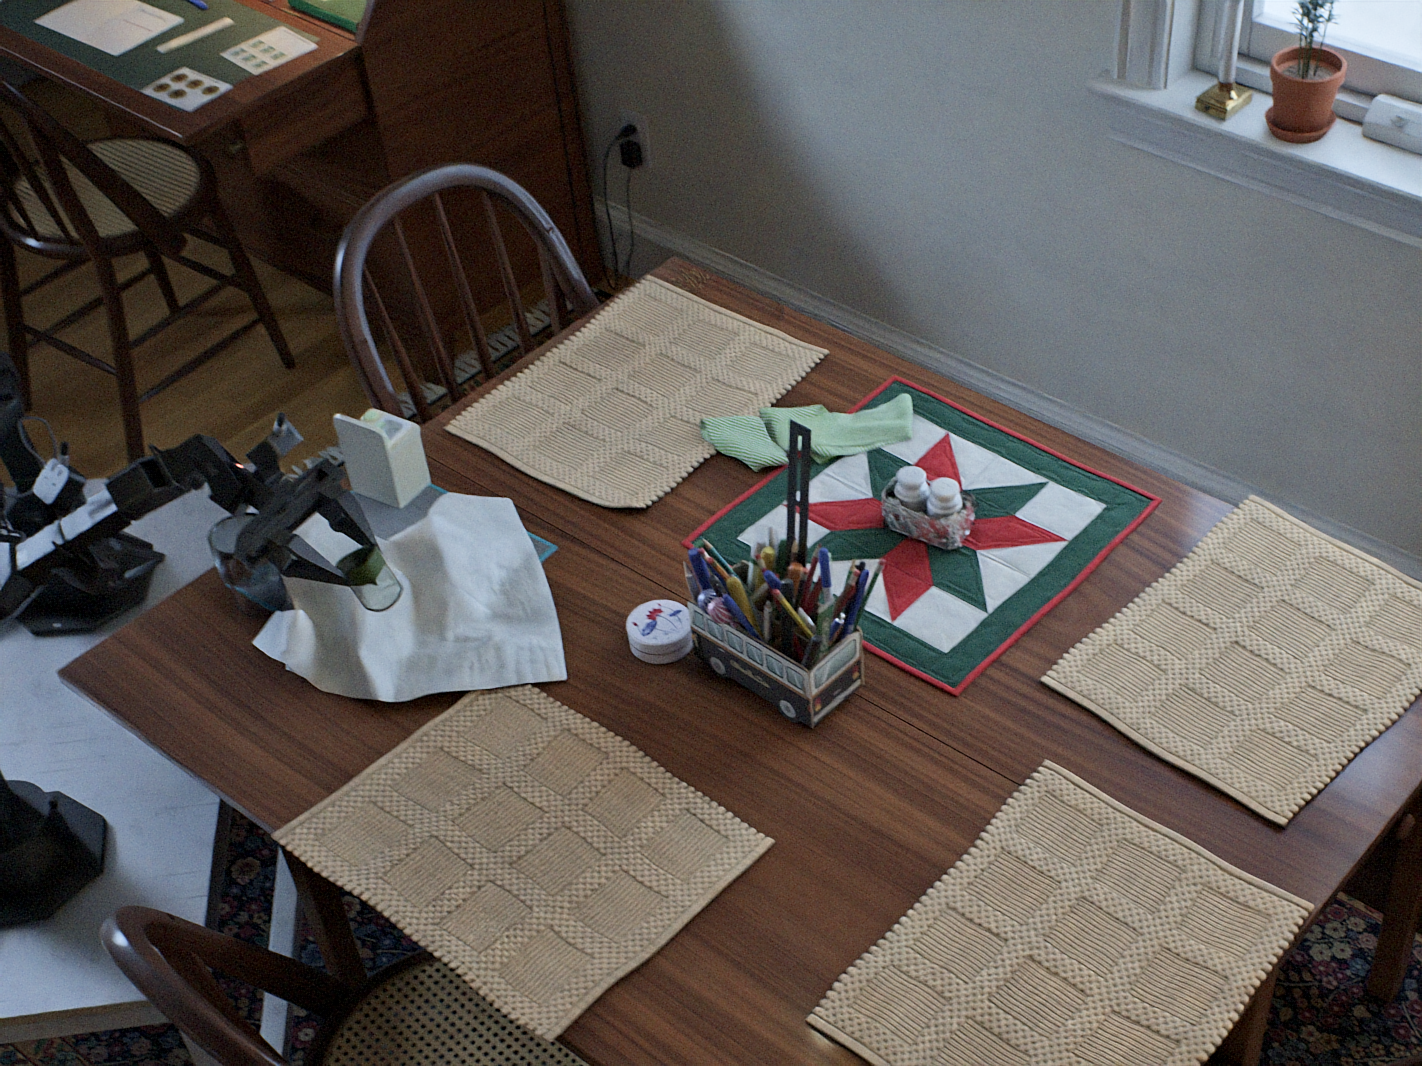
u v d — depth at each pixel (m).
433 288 3.924
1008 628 2.433
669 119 3.928
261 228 4.156
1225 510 2.578
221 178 4.142
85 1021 2.286
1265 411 3.361
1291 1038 2.867
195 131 3.331
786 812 2.237
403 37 3.591
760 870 2.179
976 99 3.375
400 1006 2.414
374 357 2.859
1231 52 2.991
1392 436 3.218
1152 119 3.144
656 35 3.809
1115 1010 2.026
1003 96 3.332
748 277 4.036
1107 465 2.652
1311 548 2.510
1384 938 2.820
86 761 2.539
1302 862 2.159
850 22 3.461
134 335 4.234
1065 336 3.564
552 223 3.041
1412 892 2.719
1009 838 2.189
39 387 4.112
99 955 2.317
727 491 2.643
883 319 3.859
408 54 3.617
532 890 2.164
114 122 4.305
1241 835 2.189
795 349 2.855
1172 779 2.251
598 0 3.860
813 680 2.266
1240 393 3.374
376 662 2.390
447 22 3.658
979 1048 2.001
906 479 2.515
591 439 2.726
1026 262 3.520
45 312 4.305
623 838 2.210
